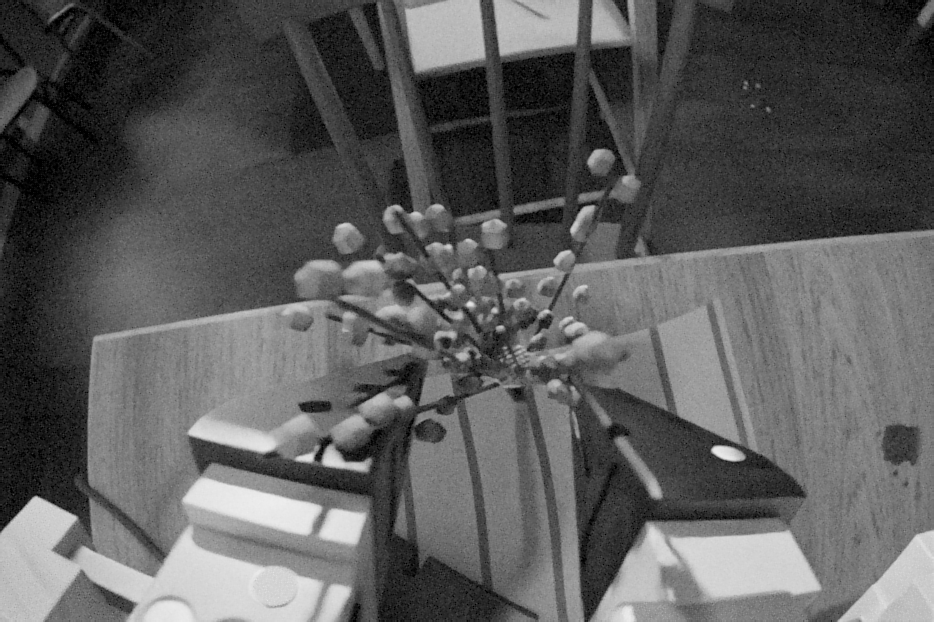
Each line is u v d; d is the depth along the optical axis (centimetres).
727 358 24.0
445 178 114.8
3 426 120.9
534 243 58.0
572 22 56.1
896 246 23.6
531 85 119.5
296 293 112.6
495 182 112.4
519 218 108.8
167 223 127.4
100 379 30.2
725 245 99.5
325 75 36.5
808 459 21.6
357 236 7.0
